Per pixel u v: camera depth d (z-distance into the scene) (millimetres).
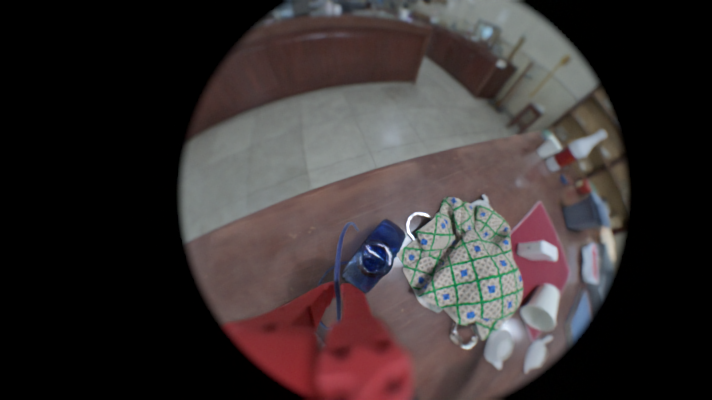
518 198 357
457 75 2403
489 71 1825
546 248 216
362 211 247
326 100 1430
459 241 221
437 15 2466
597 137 284
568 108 1406
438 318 199
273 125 1140
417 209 272
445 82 2327
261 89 1027
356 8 1054
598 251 367
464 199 307
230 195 788
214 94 698
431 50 2595
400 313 192
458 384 145
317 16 715
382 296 198
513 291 147
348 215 238
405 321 188
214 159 831
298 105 1316
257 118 1127
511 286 150
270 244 184
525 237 305
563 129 1486
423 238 220
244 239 172
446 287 175
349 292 70
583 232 414
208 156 816
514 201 347
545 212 368
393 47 1347
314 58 1085
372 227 240
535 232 321
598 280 273
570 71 1111
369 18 921
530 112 2031
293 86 1233
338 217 233
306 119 1256
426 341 178
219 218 695
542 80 1567
